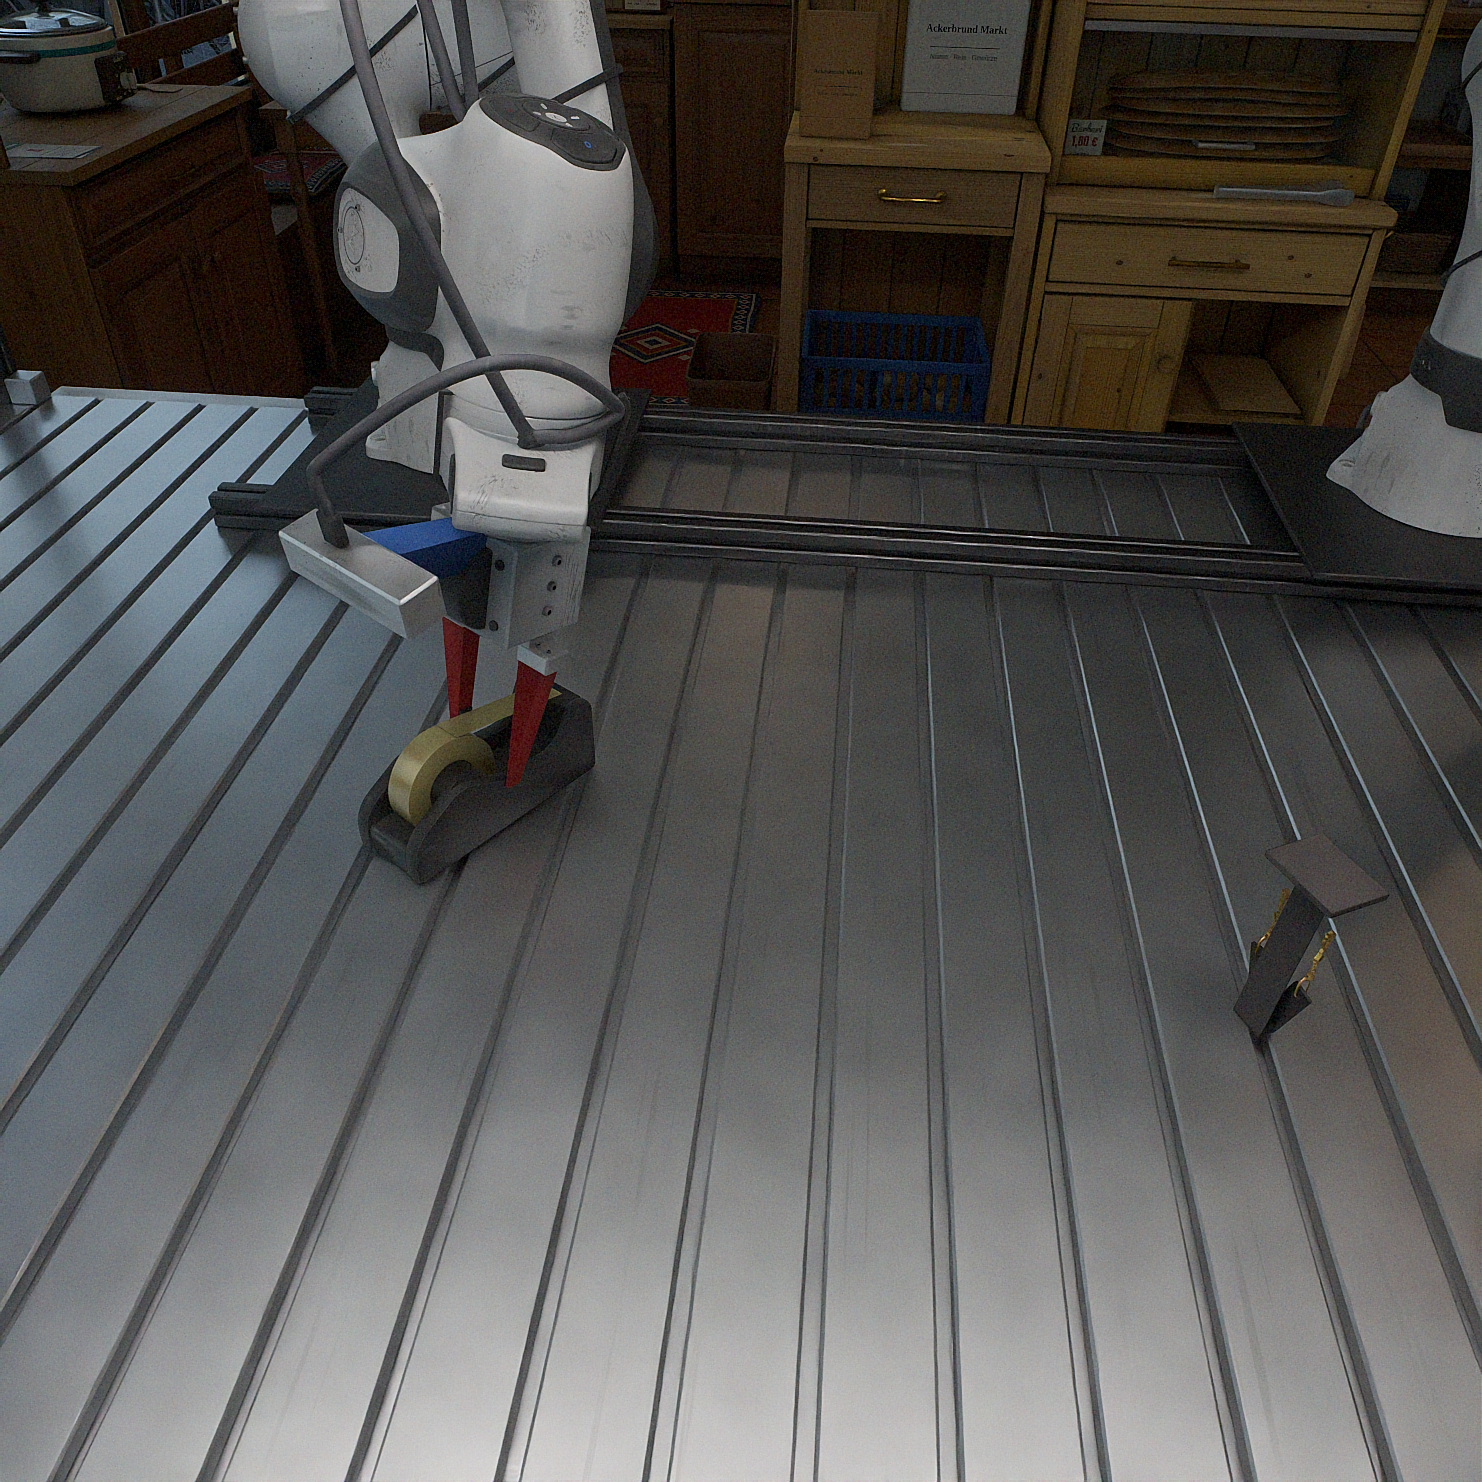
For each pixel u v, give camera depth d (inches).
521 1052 24.58
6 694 33.91
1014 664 35.75
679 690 34.52
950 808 30.66
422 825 27.68
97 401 50.26
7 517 42.08
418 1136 23.02
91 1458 18.48
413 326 23.89
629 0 150.17
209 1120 23.22
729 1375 19.62
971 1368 19.76
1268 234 88.65
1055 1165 23.25
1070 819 30.39
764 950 26.83
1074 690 34.86
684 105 151.40
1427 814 30.72
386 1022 25.19
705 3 144.98
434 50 22.89
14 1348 19.76
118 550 40.32
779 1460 18.62
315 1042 24.70
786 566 40.99
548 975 26.18
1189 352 110.32
